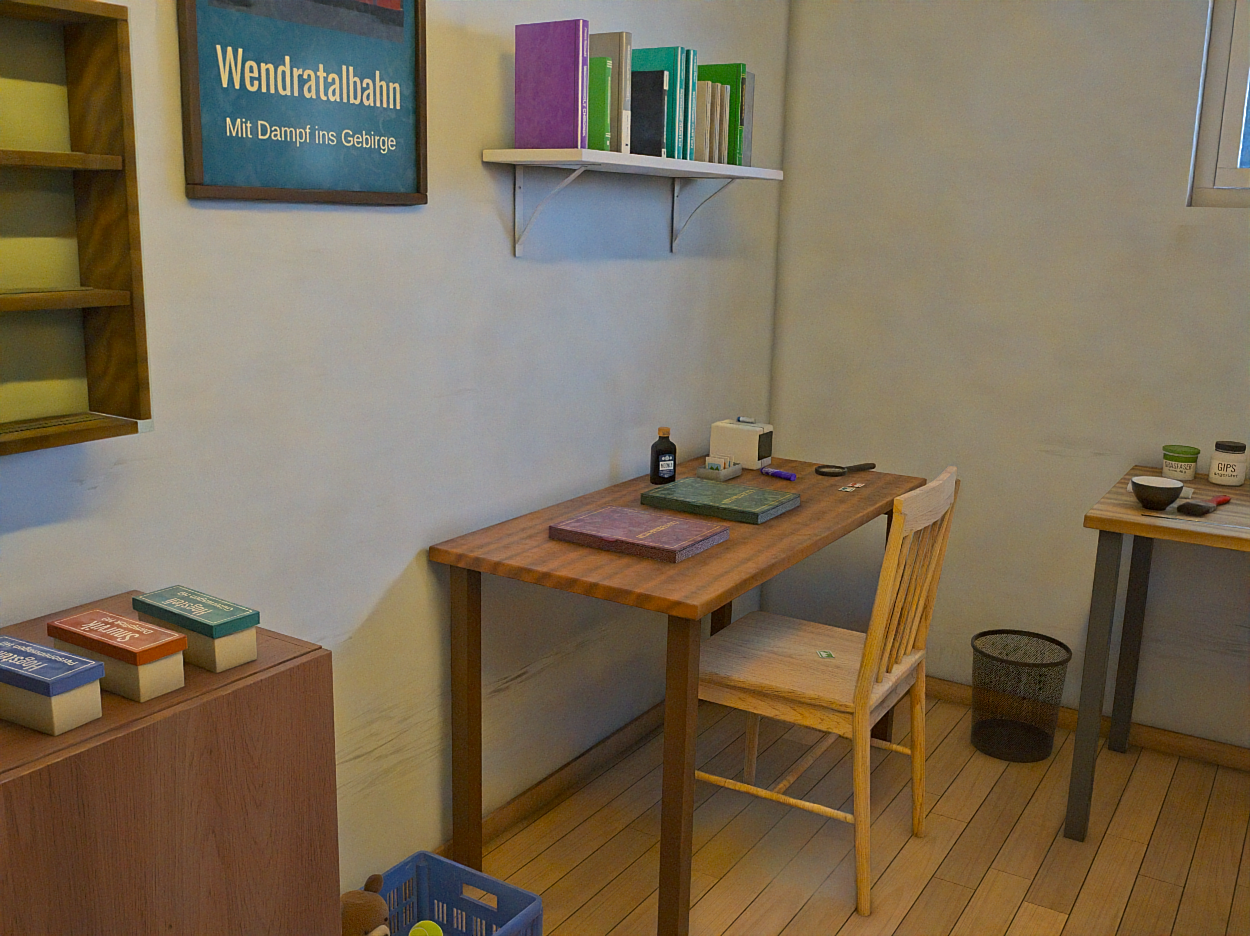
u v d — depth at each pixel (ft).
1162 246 9.719
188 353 5.850
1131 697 10.189
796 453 11.828
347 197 6.515
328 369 6.673
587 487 9.171
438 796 8.071
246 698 4.659
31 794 3.904
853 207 11.082
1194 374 9.752
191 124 5.599
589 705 9.638
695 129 8.603
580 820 8.948
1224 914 7.890
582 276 8.725
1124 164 9.768
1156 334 9.857
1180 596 10.103
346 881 7.377
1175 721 10.297
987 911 7.876
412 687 7.680
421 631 7.683
